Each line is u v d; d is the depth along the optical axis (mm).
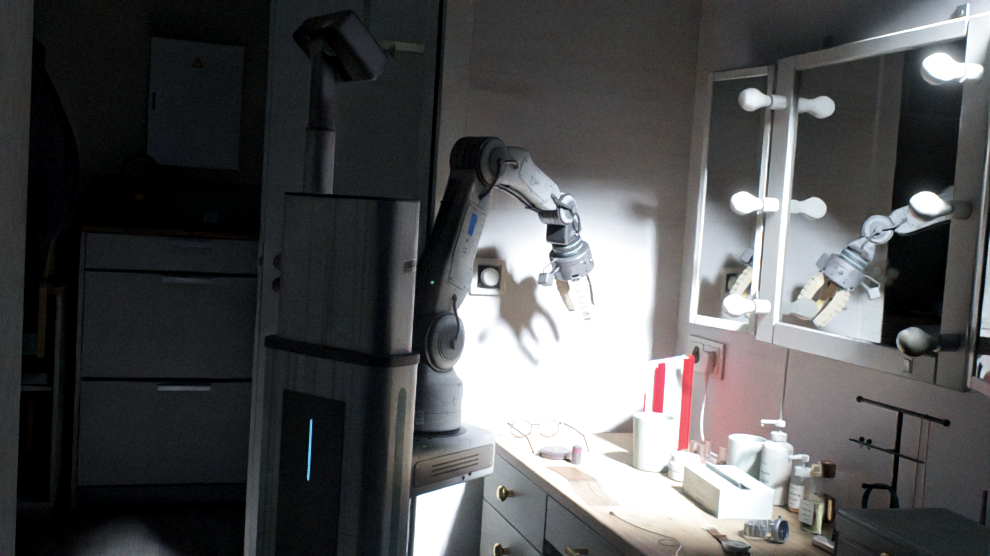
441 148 2208
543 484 1925
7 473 1940
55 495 3760
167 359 3962
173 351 3966
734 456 1913
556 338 2337
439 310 1770
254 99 4236
